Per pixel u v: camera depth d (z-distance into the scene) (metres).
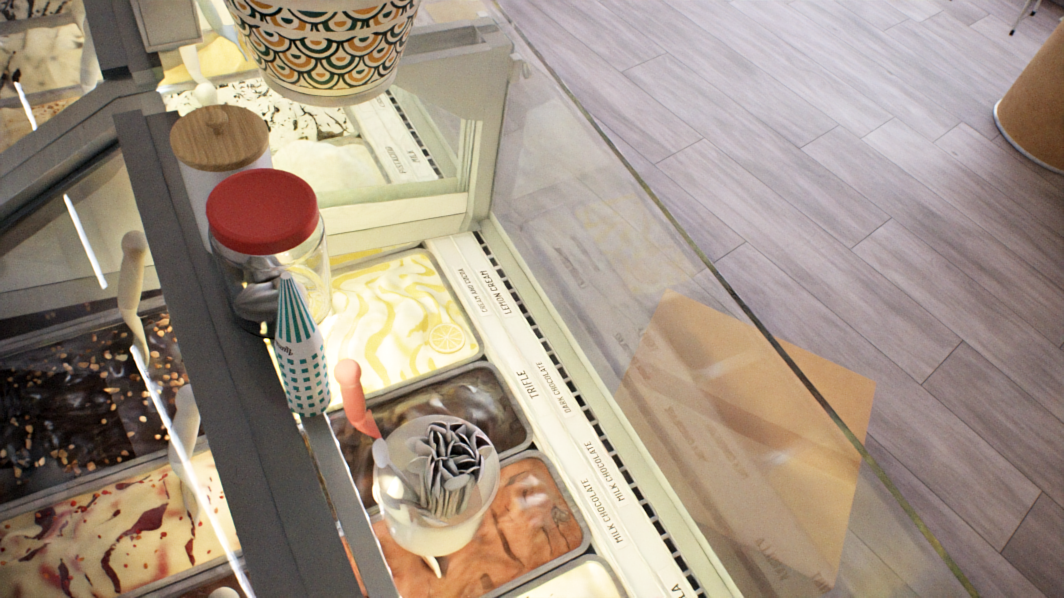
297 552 0.582
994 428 2.232
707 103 3.039
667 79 3.102
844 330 2.386
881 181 2.895
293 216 0.600
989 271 2.670
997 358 2.412
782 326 2.357
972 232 2.792
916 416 2.216
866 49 3.512
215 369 0.657
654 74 3.110
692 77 3.138
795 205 2.728
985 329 2.485
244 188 0.610
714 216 2.627
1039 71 3.052
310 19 0.754
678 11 3.454
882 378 2.287
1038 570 1.954
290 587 0.555
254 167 0.651
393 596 0.573
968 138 3.185
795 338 2.334
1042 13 4.124
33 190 0.856
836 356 2.314
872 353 2.343
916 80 3.412
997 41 3.809
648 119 2.915
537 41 3.131
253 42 0.813
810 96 3.185
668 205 2.627
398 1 0.786
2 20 1.429
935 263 2.650
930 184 2.934
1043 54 3.048
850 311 2.441
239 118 0.662
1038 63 3.069
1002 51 3.749
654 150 2.804
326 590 0.568
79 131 0.861
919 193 2.887
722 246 2.540
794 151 2.928
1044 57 3.034
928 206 2.845
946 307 2.521
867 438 2.141
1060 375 2.409
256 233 0.583
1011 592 1.903
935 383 2.306
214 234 0.590
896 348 2.371
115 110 0.858
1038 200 2.992
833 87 3.257
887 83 3.352
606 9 3.369
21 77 1.308
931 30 3.750
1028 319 2.549
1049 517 2.063
